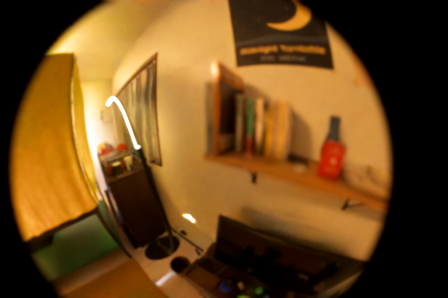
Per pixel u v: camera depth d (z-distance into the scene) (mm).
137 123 1088
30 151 195
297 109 303
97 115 1610
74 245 638
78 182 487
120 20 348
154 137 912
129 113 1227
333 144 157
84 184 533
